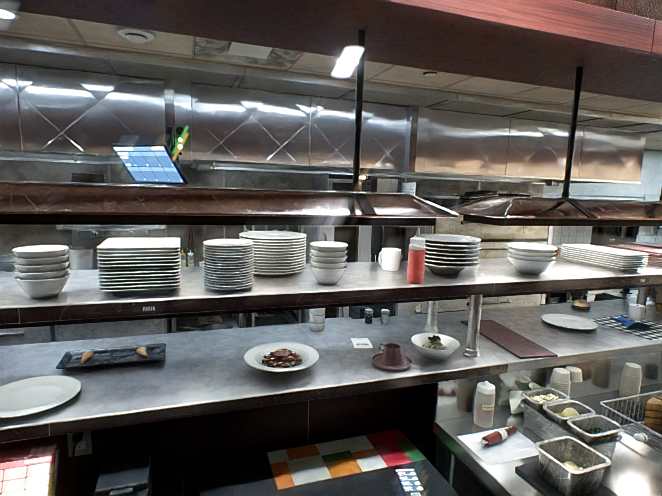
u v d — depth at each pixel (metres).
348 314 4.251
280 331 2.032
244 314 4.979
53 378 1.436
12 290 1.327
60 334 3.703
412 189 4.821
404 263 2.060
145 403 1.329
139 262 1.287
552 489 1.315
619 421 1.850
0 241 4.181
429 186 5.671
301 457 1.630
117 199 1.279
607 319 2.410
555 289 1.809
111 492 1.241
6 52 2.608
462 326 2.200
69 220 1.258
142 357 1.652
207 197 1.383
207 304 1.335
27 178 4.176
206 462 1.584
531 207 1.806
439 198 4.581
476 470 1.464
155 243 1.469
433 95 3.384
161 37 2.369
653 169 7.014
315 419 1.739
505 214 1.693
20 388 1.374
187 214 1.295
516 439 1.598
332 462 1.607
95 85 3.040
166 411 1.314
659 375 2.121
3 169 4.101
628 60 1.778
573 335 2.115
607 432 1.420
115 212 1.229
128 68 2.883
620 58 1.756
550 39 1.569
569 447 1.419
